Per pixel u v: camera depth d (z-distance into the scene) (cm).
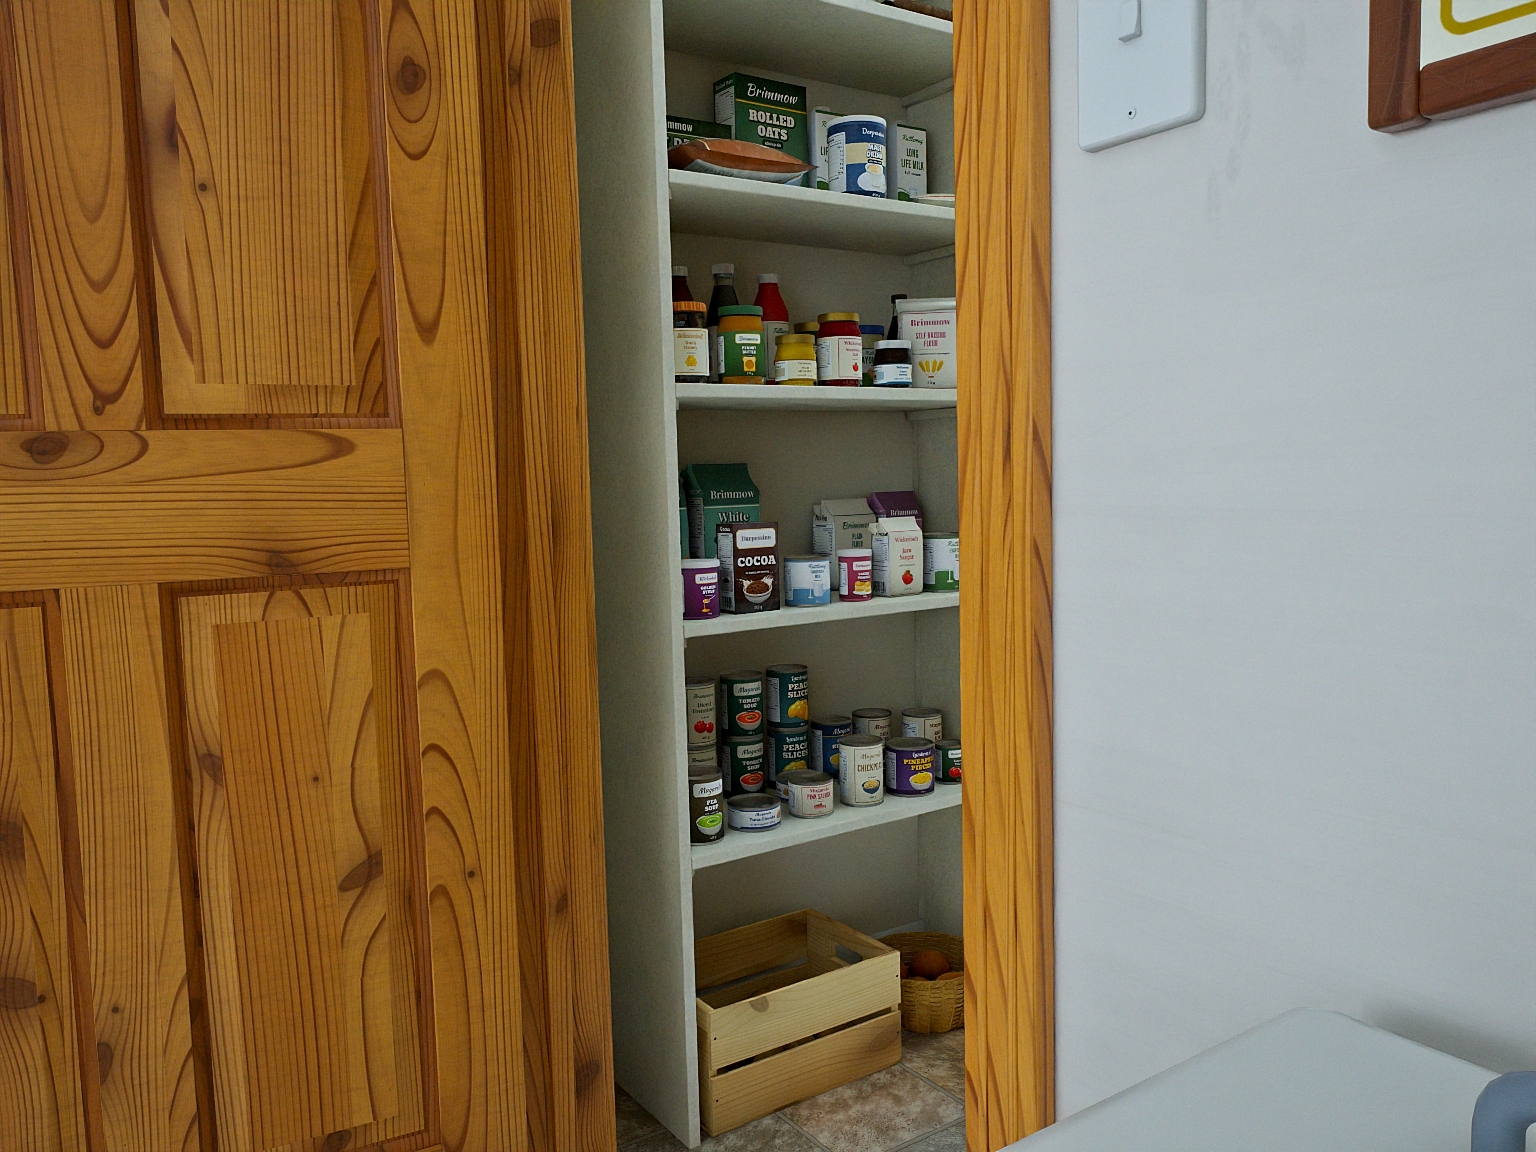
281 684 130.4
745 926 212.4
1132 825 66.4
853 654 228.1
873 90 221.3
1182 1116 43.1
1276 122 56.2
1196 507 61.4
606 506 184.8
